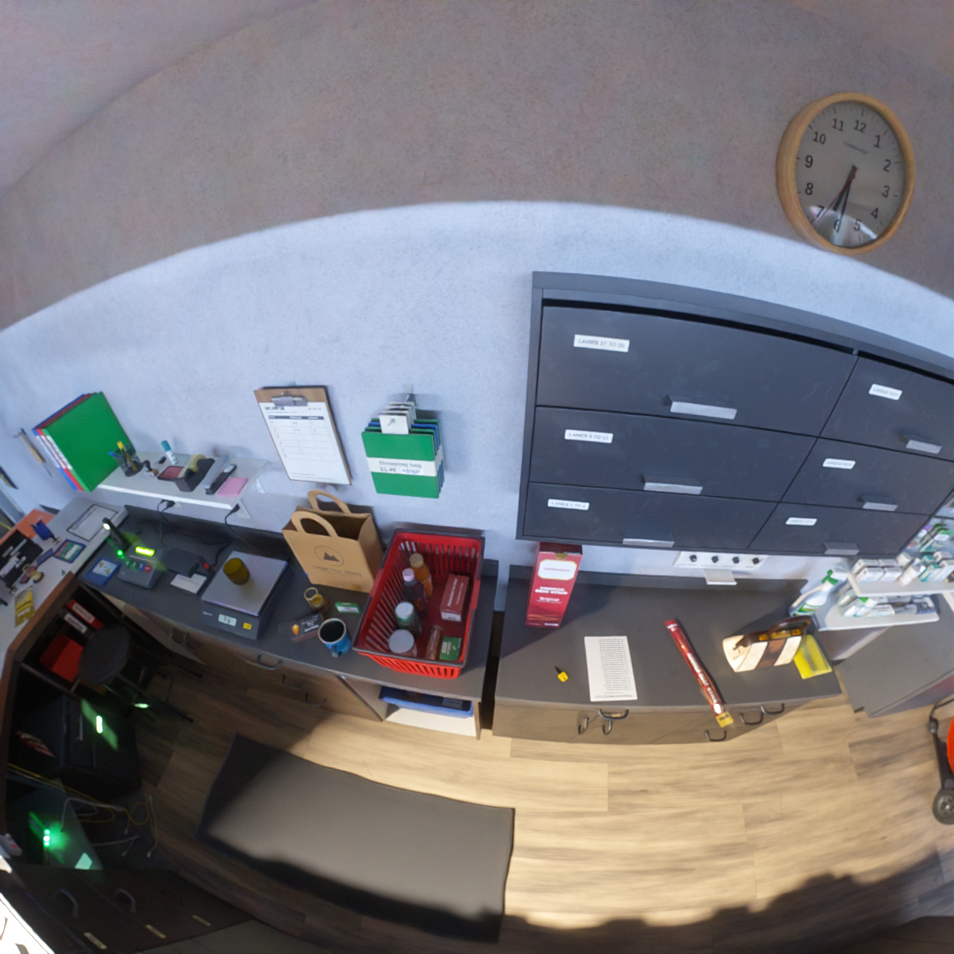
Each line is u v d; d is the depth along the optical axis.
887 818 0.848
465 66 0.395
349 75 0.411
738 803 1.154
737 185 0.443
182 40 0.302
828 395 0.479
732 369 0.498
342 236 0.621
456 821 1.246
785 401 0.509
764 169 0.410
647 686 0.926
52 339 0.850
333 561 1.131
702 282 0.575
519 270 0.631
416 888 1.019
